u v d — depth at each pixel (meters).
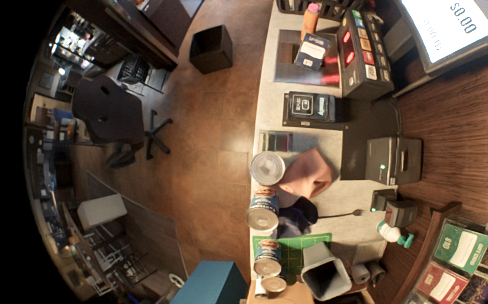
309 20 0.381
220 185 1.337
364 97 0.444
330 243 0.443
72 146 1.317
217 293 0.737
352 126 0.477
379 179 0.371
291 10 0.496
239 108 1.401
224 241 1.282
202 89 1.418
